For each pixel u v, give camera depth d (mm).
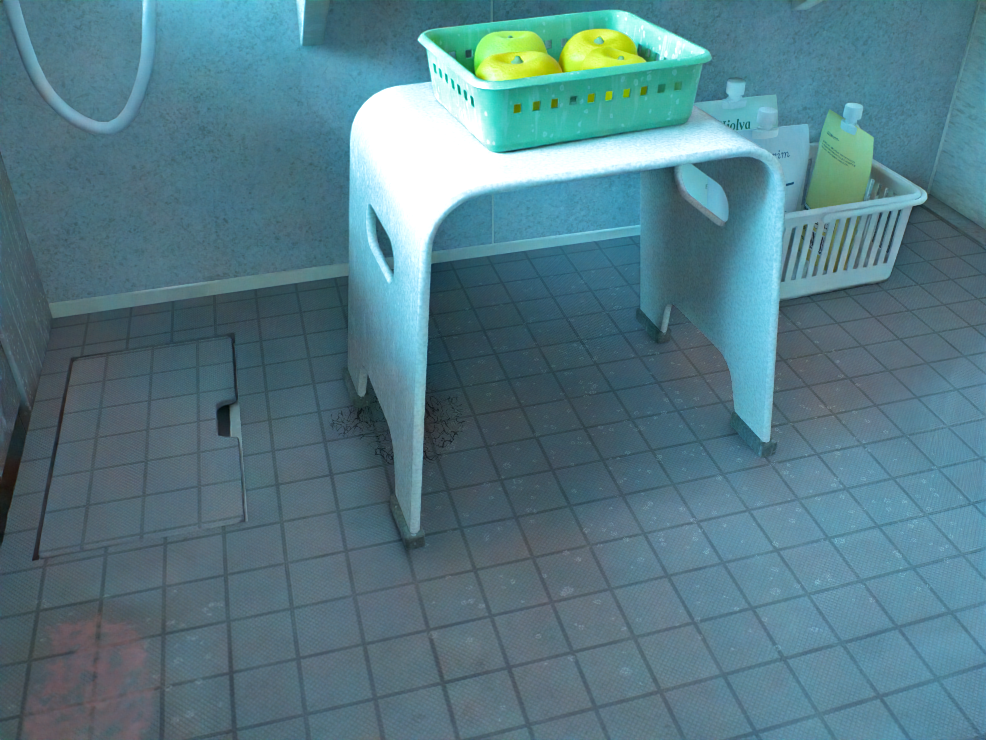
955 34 1150
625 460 822
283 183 1026
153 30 821
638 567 716
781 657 644
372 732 599
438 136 666
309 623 674
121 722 605
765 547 732
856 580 701
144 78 841
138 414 886
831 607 680
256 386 921
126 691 625
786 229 979
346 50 962
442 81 684
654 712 609
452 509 773
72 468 820
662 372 933
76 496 790
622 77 630
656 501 778
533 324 1011
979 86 1157
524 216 1133
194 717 608
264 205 1034
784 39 1090
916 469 806
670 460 821
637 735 595
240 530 754
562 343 980
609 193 1147
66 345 988
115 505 780
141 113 941
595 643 657
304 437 854
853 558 720
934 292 1061
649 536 744
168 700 619
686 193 827
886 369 933
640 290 989
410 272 633
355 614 681
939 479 794
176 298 1063
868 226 1014
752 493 784
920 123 1214
